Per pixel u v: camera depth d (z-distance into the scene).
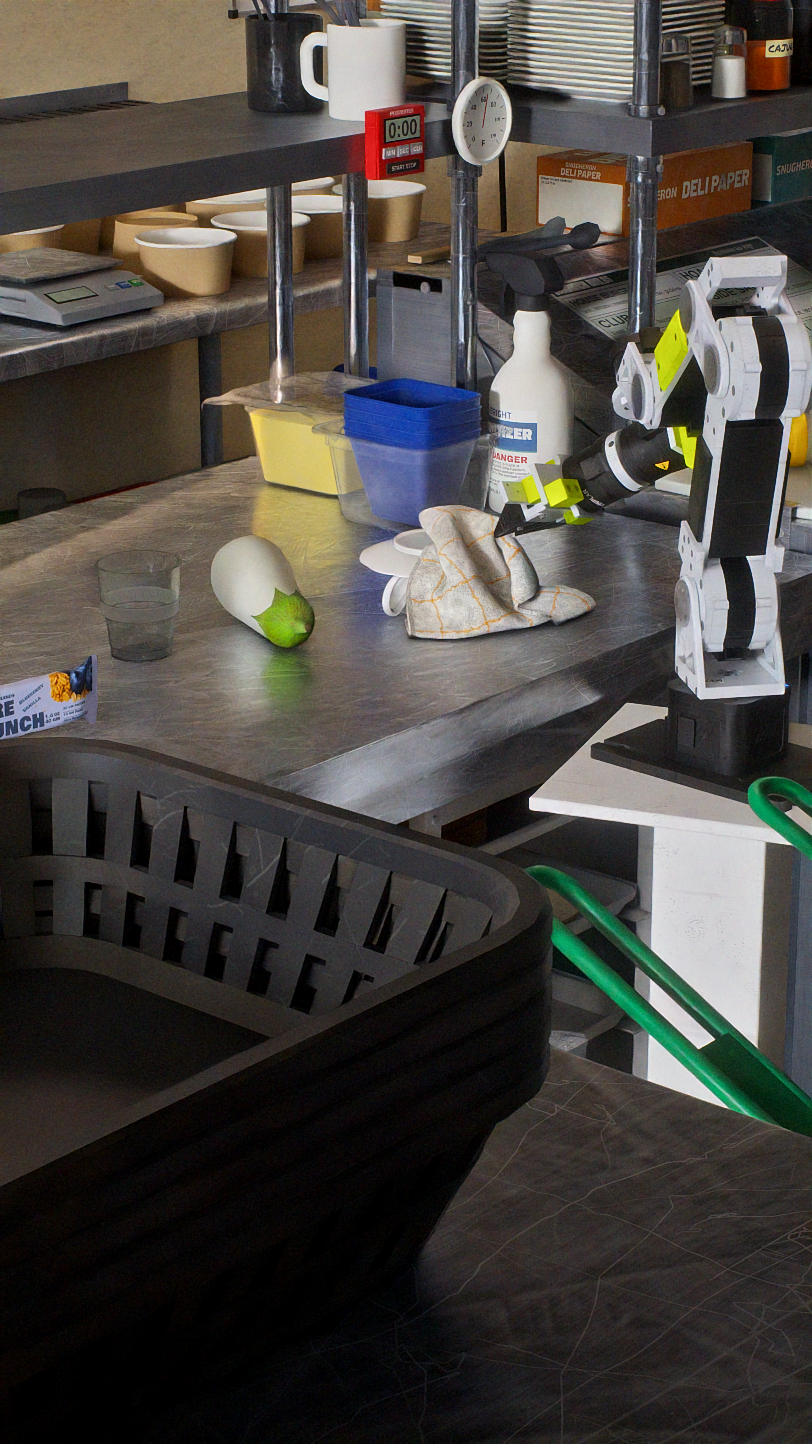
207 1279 0.437
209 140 2.956
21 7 4.895
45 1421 0.433
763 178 3.855
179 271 4.313
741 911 2.594
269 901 0.539
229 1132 0.433
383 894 0.524
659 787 2.562
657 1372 0.477
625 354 2.710
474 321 3.220
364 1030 0.452
